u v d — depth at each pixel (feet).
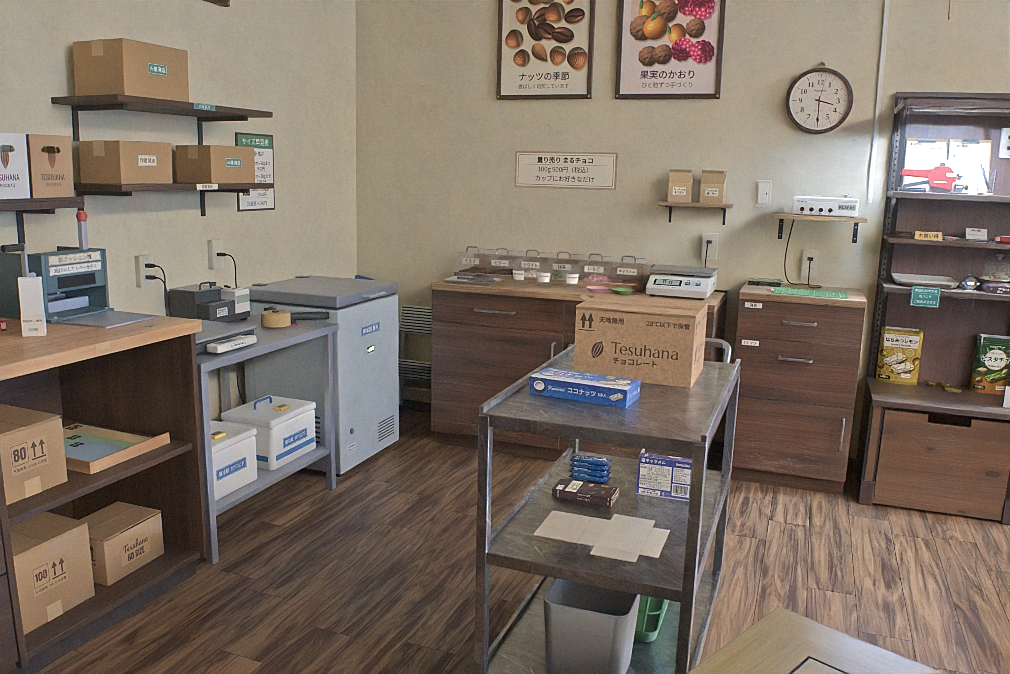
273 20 11.699
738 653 4.724
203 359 8.401
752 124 11.739
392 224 14.176
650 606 7.073
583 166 12.740
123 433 8.324
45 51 8.243
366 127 14.023
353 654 7.180
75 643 7.060
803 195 11.660
